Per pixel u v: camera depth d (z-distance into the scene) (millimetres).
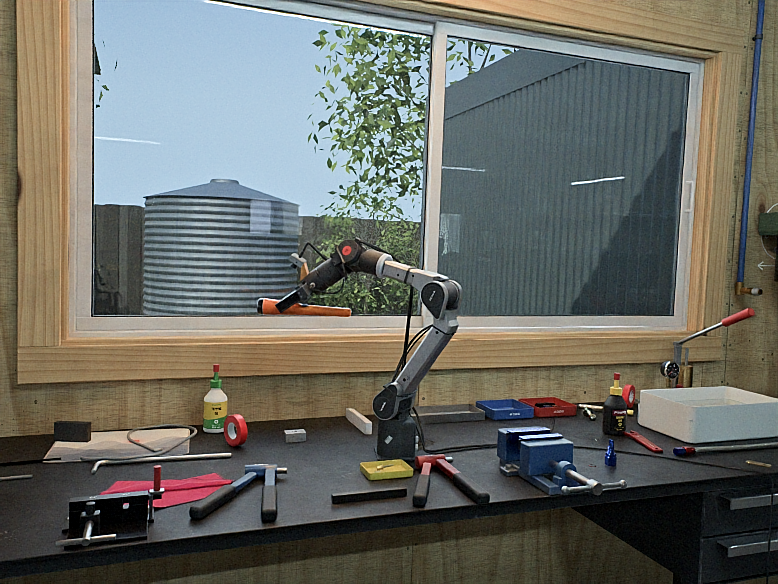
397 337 1914
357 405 1887
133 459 1410
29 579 1623
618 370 2201
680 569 1565
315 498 1247
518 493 1312
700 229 2286
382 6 1873
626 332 2201
